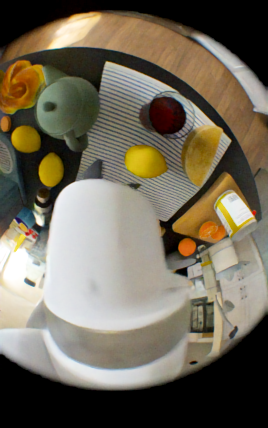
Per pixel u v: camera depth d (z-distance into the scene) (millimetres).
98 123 168
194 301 1213
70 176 256
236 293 484
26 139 148
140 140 182
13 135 133
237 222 135
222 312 158
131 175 235
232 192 175
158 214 306
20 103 103
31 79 71
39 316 111
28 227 370
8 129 160
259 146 453
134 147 160
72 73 98
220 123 115
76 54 66
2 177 235
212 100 470
